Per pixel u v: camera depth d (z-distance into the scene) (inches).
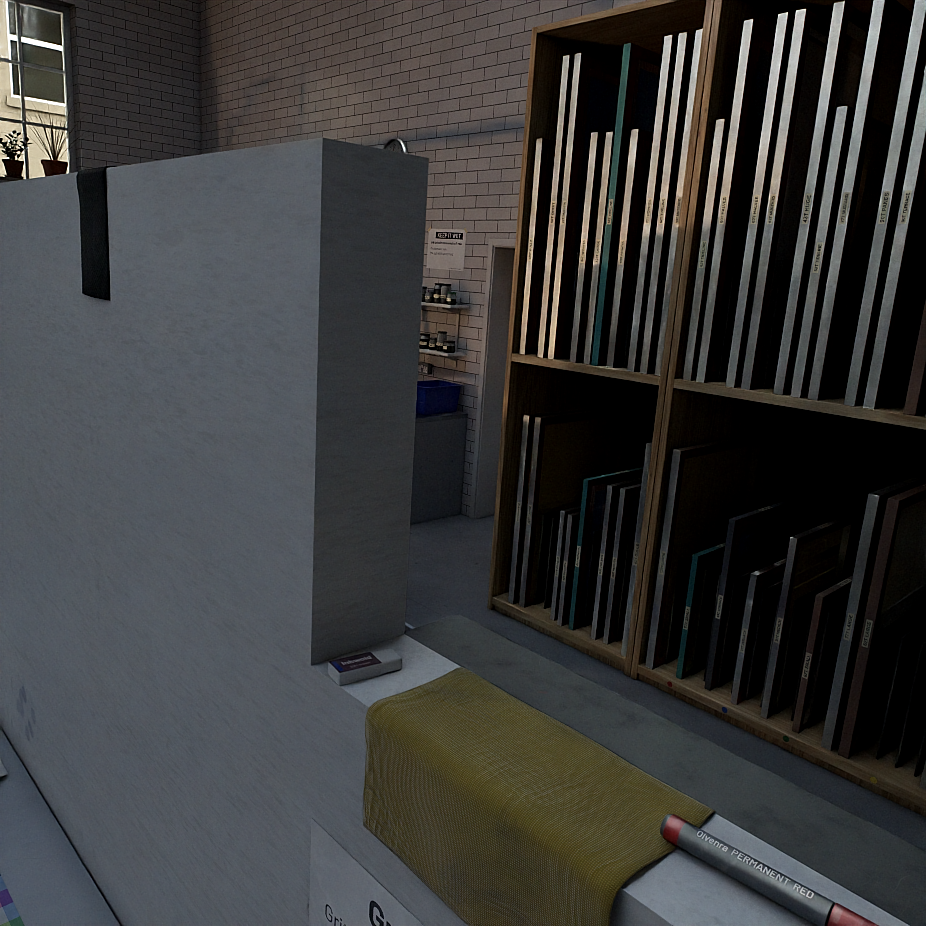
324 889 26.48
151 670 36.12
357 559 25.99
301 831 27.28
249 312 25.94
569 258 150.73
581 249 146.08
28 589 50.57
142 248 31.65
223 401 27.99
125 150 318.65
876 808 114.33
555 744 21.87
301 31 275.39
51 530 45.35
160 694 35.63
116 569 38.06
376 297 24.30
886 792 116.67
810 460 161.33
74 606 43.72
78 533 41.76
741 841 18.67
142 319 32.44
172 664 34.19
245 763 29.95
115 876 43.69
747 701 135.72
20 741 56.94
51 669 48.66
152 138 324.76
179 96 328.57
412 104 237.89
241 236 25.78
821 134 112.97
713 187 125.95
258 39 296.02
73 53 302.33
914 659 123.15
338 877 25.71
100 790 43.96
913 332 115.13
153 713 36.55
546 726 22.70
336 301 23.34
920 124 103.78
